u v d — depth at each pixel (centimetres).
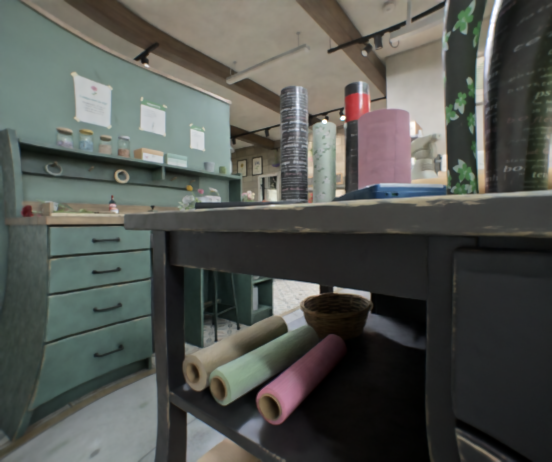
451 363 25.8
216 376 52.9
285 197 67.7
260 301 266.8
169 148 242.1
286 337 68.2
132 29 283.4
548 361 22.1
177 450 58.2
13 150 150.9
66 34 186.6
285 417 46.3
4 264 162.1
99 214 145.8
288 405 46.8
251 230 36.8
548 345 22.0
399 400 53.4
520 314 22.6
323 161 74.2
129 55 352.9
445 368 27.6
